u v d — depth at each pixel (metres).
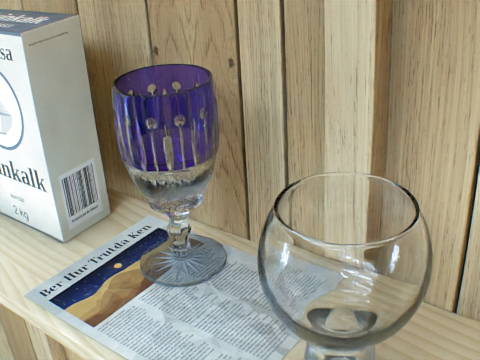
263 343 0.469
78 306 0.520
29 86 0.535
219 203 0.658
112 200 0.688
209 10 0.558
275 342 0.469
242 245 0.594
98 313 0.510
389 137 0.497
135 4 0.614
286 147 0.575
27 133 0.569
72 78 0.573
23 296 0.536
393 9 0.449
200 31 0.576
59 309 0.517
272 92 0.553
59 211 0.597
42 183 0.589
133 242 0.607
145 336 0.483
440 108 0.459
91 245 0.607
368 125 0.470
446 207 0.490
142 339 0.479
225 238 0.607
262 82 0.555
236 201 0.640
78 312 0.512
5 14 0.597
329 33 0.458
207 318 0.499
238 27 0.553
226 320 0.496
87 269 0.569
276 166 0.586
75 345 0.484
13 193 0.634
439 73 0.447
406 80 0.467
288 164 0.576
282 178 0.588
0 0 0.763
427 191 0.495
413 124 0.479
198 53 0.589
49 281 0.554
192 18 0.575
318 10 0.489
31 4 0.724
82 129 0.599
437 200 0.493
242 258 0.573
